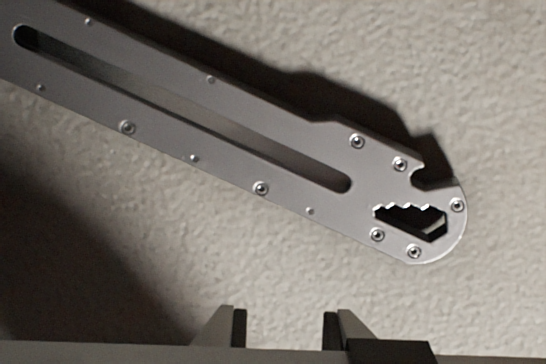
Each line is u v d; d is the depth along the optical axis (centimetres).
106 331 38.5
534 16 35.6
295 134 35.4
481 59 36.0
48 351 9.5
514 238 37.9
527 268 38.3
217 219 37.4
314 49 35.7
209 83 34.9
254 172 35.8
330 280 38.2
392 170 35.8
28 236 37.4
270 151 35.8
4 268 37.7
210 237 37.6
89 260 37.7
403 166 35.8
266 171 35.7
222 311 18.1
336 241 37.8
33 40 35.3
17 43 34.5
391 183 35.9
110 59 34.6
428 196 36.1
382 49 35.8
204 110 35.4
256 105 35.1
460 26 35.6
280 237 37.7
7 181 36.8
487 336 39.0
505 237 37.9
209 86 34.9
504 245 38.0
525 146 36.9
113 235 37.4
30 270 37.7
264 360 9.6
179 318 38.5
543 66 36.1
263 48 35.6
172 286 38.1
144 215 37.3
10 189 36.8
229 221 37.4
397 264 38.1
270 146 35.8
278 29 35.5
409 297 38.5
